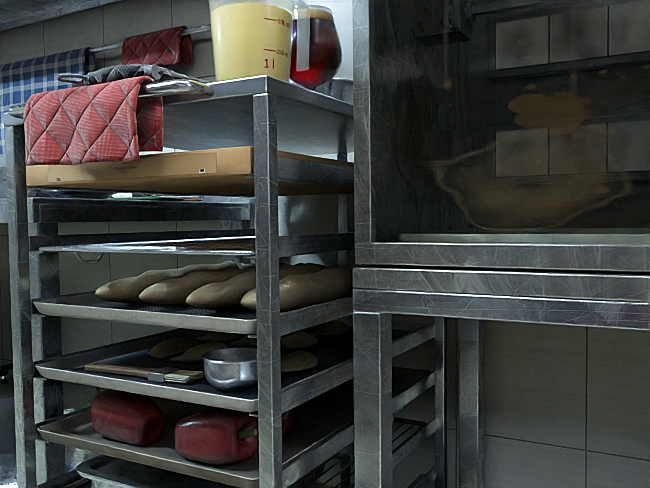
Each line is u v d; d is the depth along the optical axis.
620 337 1.153
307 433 0.951
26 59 1.918
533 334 1.228
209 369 0.811
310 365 0.946
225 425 0.808
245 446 0.832
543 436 1.228
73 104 0.754
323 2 1.386
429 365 1.335
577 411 1.195
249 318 0.858
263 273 0.709
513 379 1.251
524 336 1.236
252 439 0.845
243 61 0.747
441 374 1.241
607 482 1.176
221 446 0.806
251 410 0.748
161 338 1.159
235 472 0.808
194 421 0.835
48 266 1.045
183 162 0.770
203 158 0.755
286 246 0.764
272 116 0.704
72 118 0.755
